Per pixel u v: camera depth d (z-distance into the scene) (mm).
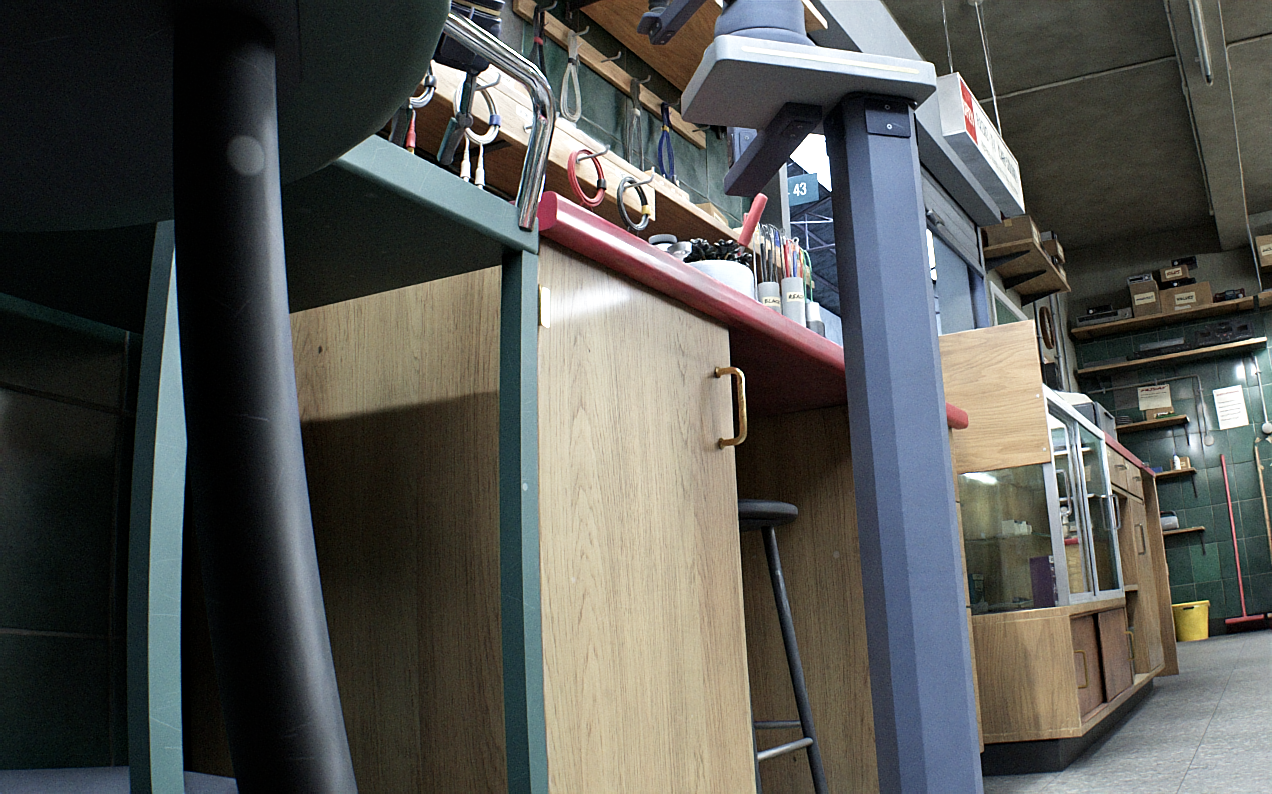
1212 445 7851
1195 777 2052
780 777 2003
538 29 2203
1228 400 7900
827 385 2003
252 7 201
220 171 190
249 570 170
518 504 961
